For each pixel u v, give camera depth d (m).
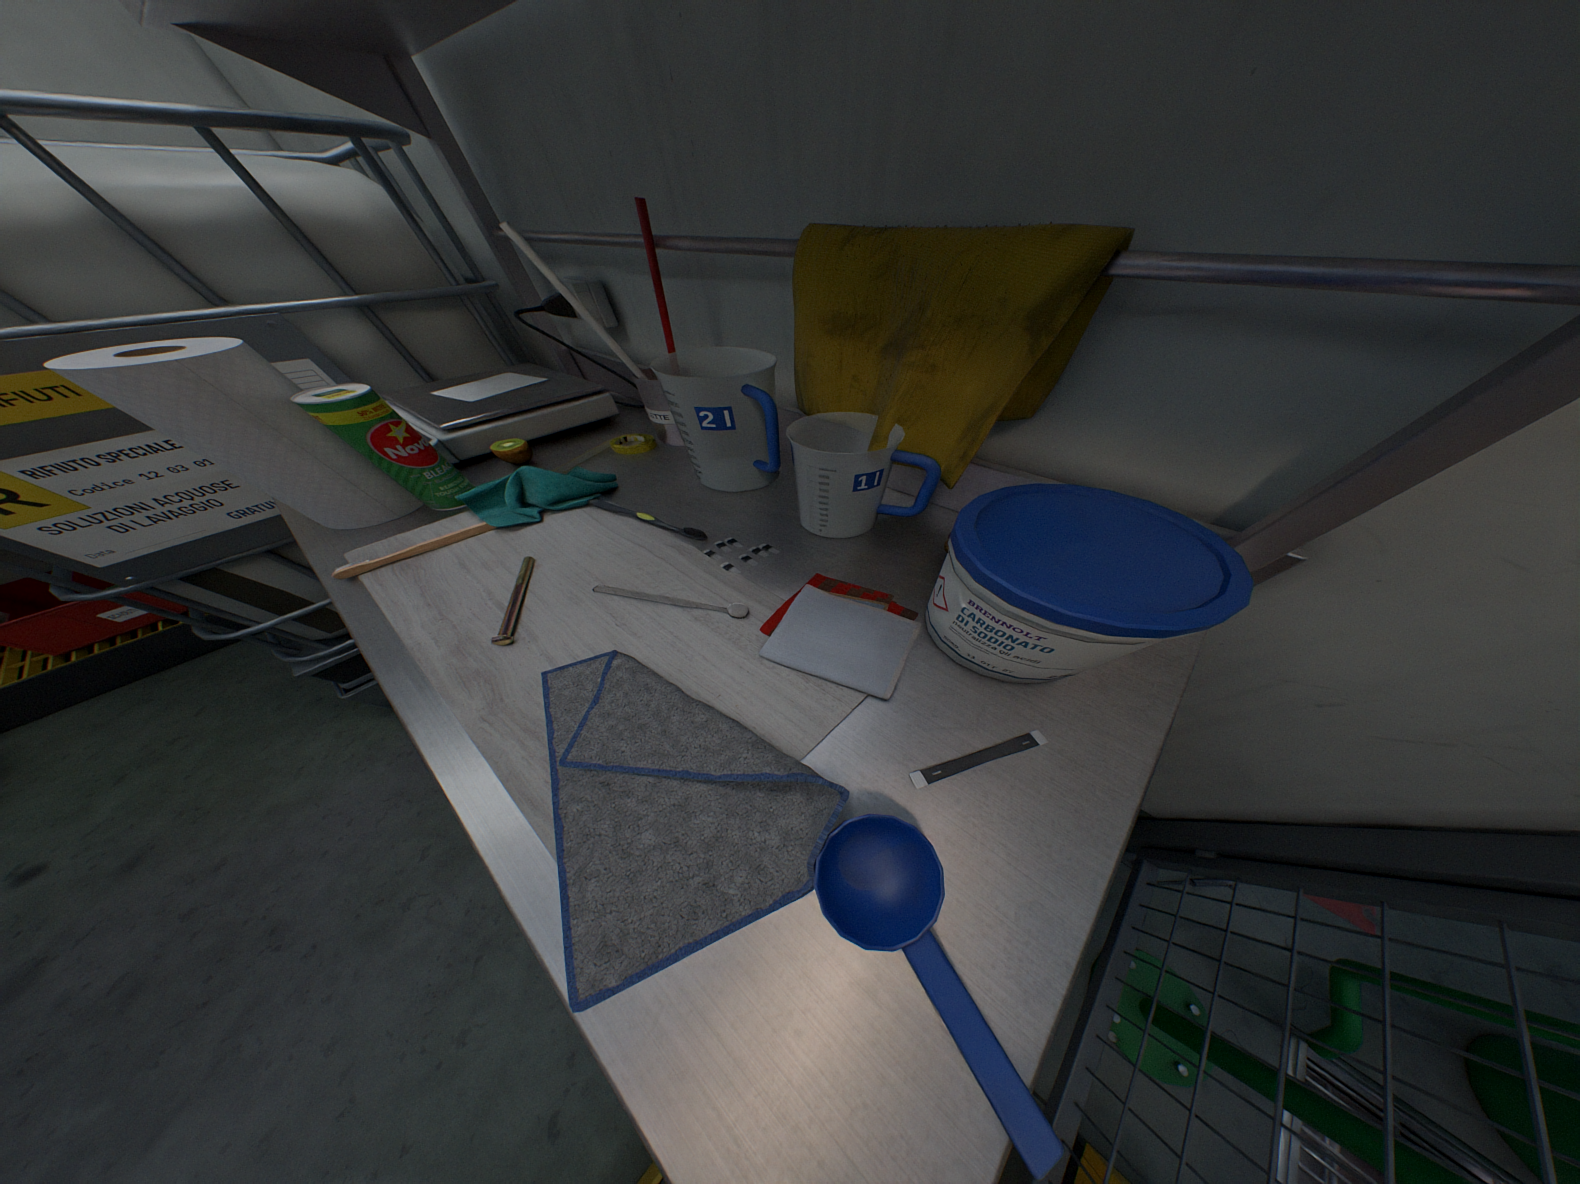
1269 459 0.312
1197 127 0.227
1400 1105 0.642
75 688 1.162
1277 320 0.260
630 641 0.358
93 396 0.537
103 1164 0.611
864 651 0.339
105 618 1.154
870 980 0.202
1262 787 0.575
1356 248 0.225
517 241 0.401
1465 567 0.290
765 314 0.504
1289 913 0.817
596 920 0.215
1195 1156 0.609
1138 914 0.718
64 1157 0.615
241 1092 0.660
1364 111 0.197
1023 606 0.221
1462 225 0.202
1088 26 0.225
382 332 0.691
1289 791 0.549
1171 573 0.230
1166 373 0.312
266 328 0.597
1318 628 0.378
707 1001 0.197
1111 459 0.381
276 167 0.560
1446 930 0.796
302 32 0.436
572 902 0.220
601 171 0.498
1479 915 0.391
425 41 0.462
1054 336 0.284
